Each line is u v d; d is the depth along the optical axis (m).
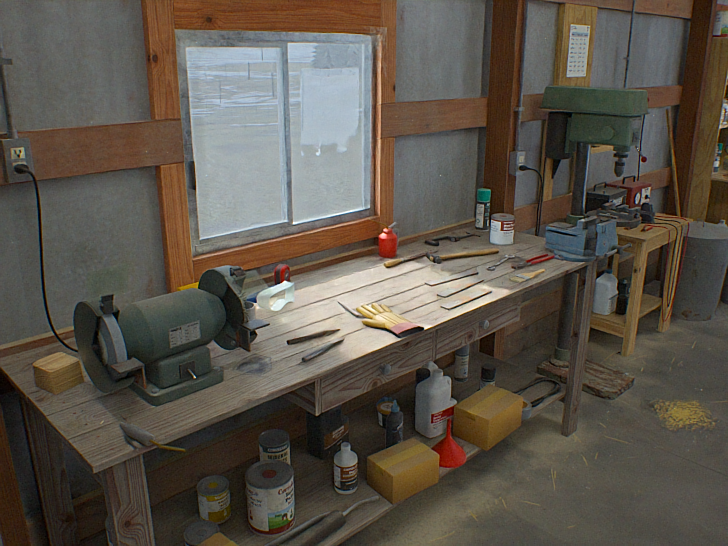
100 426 1.528
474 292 2.382
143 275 2.192
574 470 2.867
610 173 4.397
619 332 3.941
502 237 2.975
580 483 2.779
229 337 1.763
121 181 2.064
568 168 3.988
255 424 2.653
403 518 2.571
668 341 4.161
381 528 2.516
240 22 2.181
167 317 1.607
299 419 2.810
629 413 3.324
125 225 2.107
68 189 1.954
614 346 4.091
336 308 2.247
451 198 3.253
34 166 1.833
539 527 2.518
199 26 2.082
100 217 2.043
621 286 4.161
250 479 2.142
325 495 2.361
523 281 2.518
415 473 2.342
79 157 1.916
